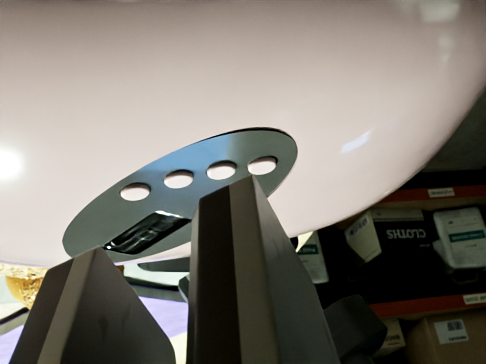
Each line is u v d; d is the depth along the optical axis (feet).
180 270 1.572
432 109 0.554
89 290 0.252
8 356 2.010
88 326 0.239
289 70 0.460
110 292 0.270
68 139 0.467
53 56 0.417
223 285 0.204
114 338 0.255
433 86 0.525
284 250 0.258
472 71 0.543
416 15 0.464
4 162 0.481
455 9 0.477
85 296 0.247
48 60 0.418
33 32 0.406
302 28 0.441
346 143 0.544
